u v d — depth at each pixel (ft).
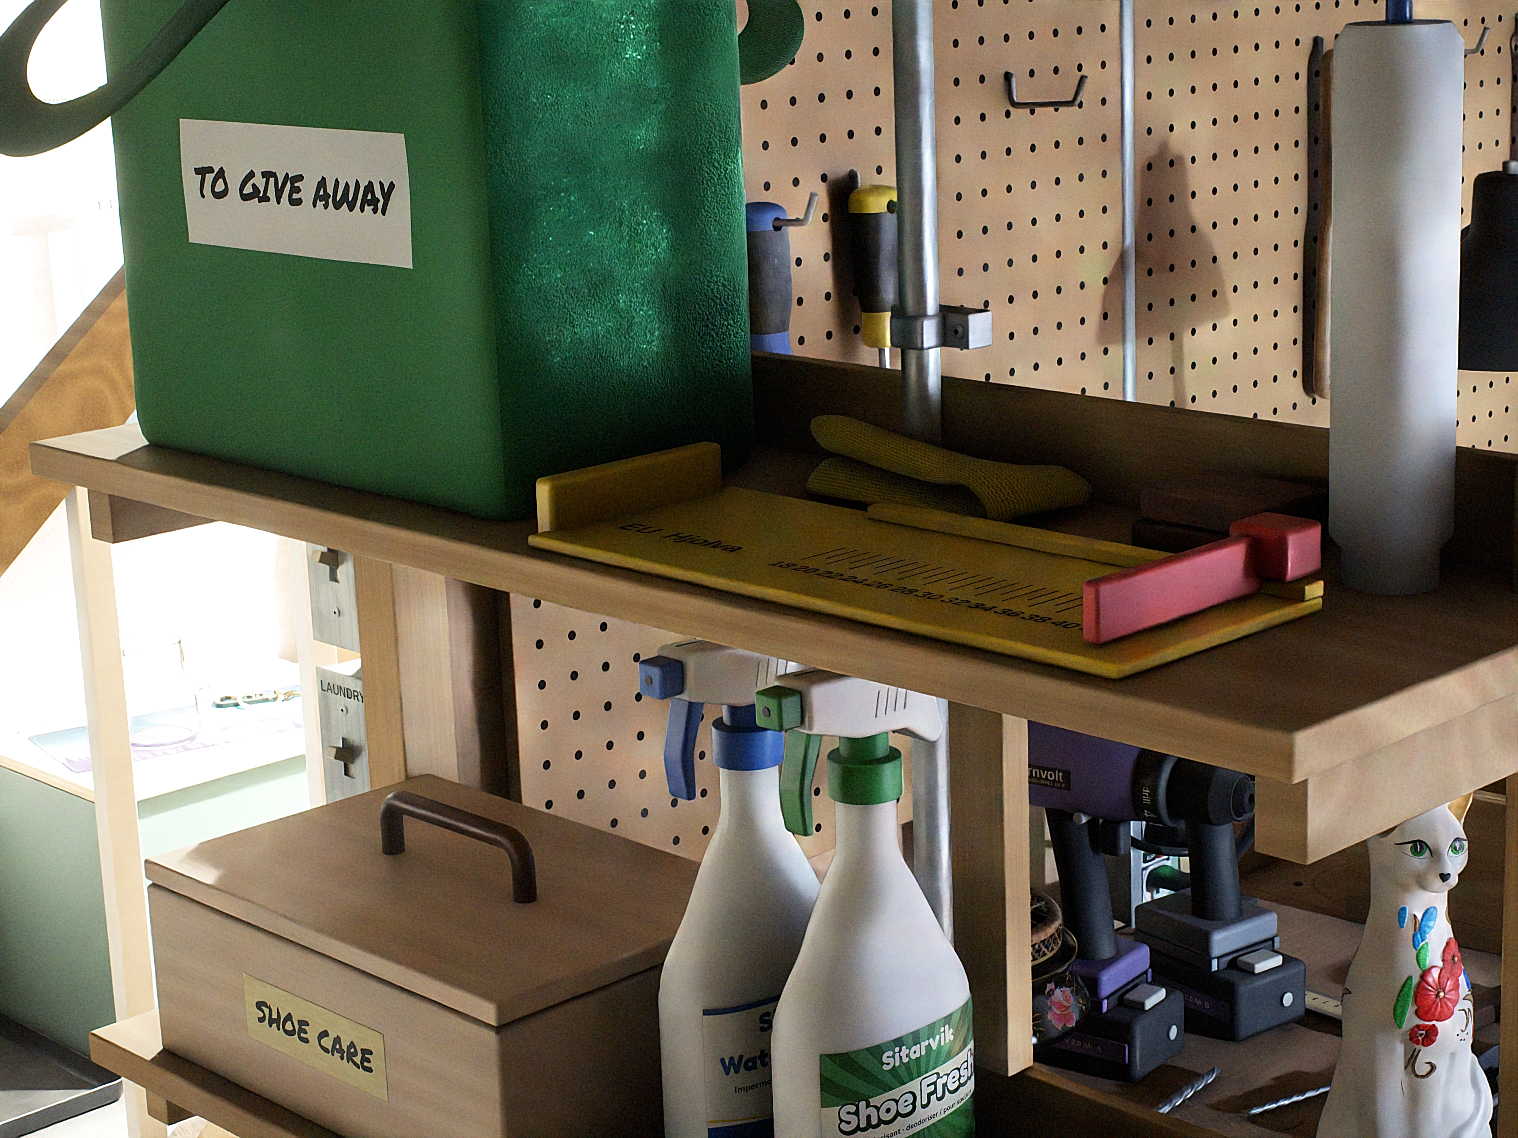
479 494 4.100
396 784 5.278
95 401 8.512
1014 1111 4.445
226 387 4.551
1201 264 6.877
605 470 3.991
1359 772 3.152
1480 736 3.319
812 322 5.982
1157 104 6.670
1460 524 3.638
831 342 6.031
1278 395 7.176
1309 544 3.425
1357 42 3.366
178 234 4.581
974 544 3.772
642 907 4.603
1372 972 5.320
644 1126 4.490
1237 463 3.879
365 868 4.836
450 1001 4.319
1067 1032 5.831
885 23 6.001
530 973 4.345
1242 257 6.986
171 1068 4.923
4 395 14.047
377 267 4.211
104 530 4.868
